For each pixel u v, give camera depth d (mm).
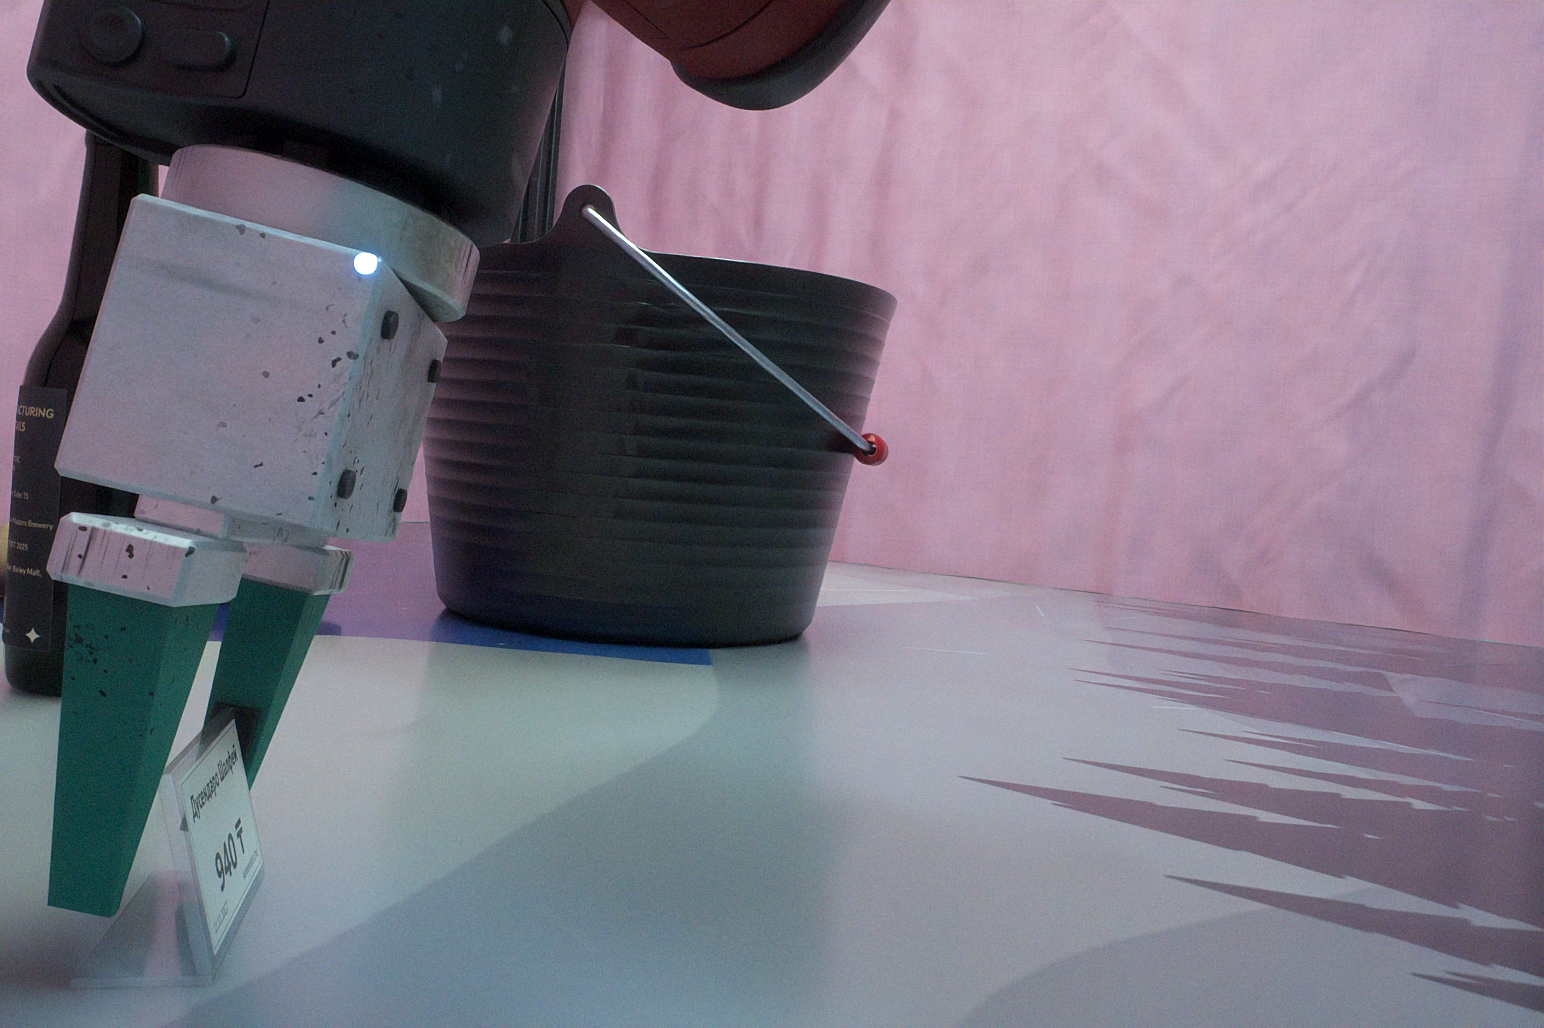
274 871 299
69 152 1006
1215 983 281
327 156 246
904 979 268
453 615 742
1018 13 1339
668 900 302
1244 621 1137
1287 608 1223
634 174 1543
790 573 726
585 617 677
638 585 674
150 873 290
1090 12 1311
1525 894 369
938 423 1375
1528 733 658
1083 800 434
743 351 641
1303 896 349
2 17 940
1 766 363
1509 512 1157
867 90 1416
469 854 323
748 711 537
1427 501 1181
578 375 649
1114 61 1295
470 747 433
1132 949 297
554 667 600
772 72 364
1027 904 322
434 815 353
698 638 695
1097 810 423
